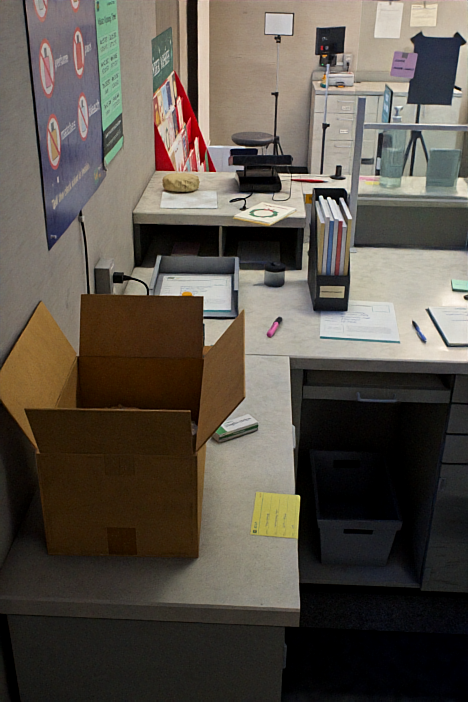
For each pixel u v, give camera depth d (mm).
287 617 1237
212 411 1282
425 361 2002
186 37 5272
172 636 1271
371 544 2413
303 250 2739
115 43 2101
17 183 1329
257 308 2282
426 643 2303
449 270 2580
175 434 1189
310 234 2404
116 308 1543
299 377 2065
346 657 2253
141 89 2603
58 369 1429
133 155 2487
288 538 1381
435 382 2101
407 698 2131
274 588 1271
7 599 1248
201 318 1541
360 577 2417
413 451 2541
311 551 2521
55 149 1549
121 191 2298
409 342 2092
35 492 1490
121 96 2211
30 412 1148
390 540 2401
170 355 1537
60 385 1409
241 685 1316
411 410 2596
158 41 3245
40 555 1334
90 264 1915
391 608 2437
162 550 1326
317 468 2705
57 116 1557
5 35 1245
